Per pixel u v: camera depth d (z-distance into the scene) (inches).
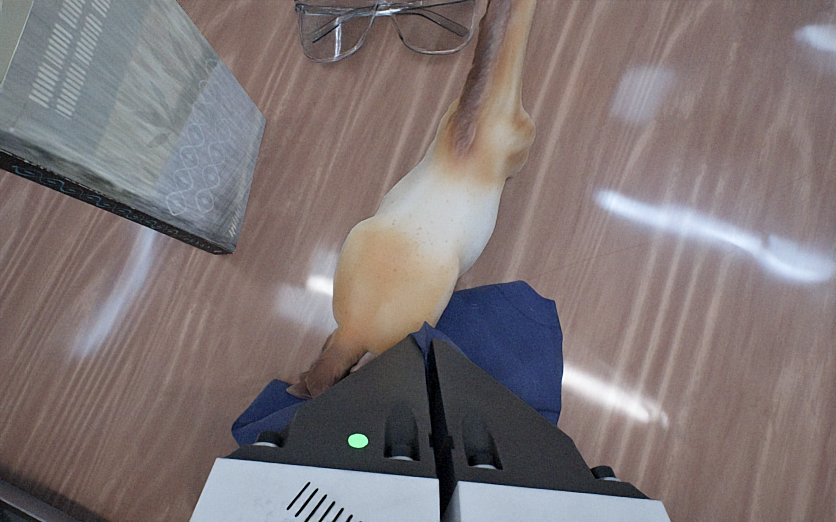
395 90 12.31
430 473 3.22
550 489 3.26
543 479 3.35
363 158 11.93
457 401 4.24
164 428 10.79
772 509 9.41
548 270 10.89
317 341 10.96
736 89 11.53
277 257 11.52
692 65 11.77
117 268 11.80
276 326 11.12
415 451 3.59
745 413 9.86
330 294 11.19
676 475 9.70
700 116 11.44
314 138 12.18
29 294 11.84
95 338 11.43
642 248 10.83
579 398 10.20
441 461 4.01
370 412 3.85
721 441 9.77
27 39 5.65
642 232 10.91
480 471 3.33
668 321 10.41
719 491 9.57
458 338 9.85
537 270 10.91
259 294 11.34
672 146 11.33
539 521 2.97
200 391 10.92
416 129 12.00
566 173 11.39
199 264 11.64
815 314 10.19
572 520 3.02
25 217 12.35
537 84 12.01
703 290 10.50
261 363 10.95
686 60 11.82
